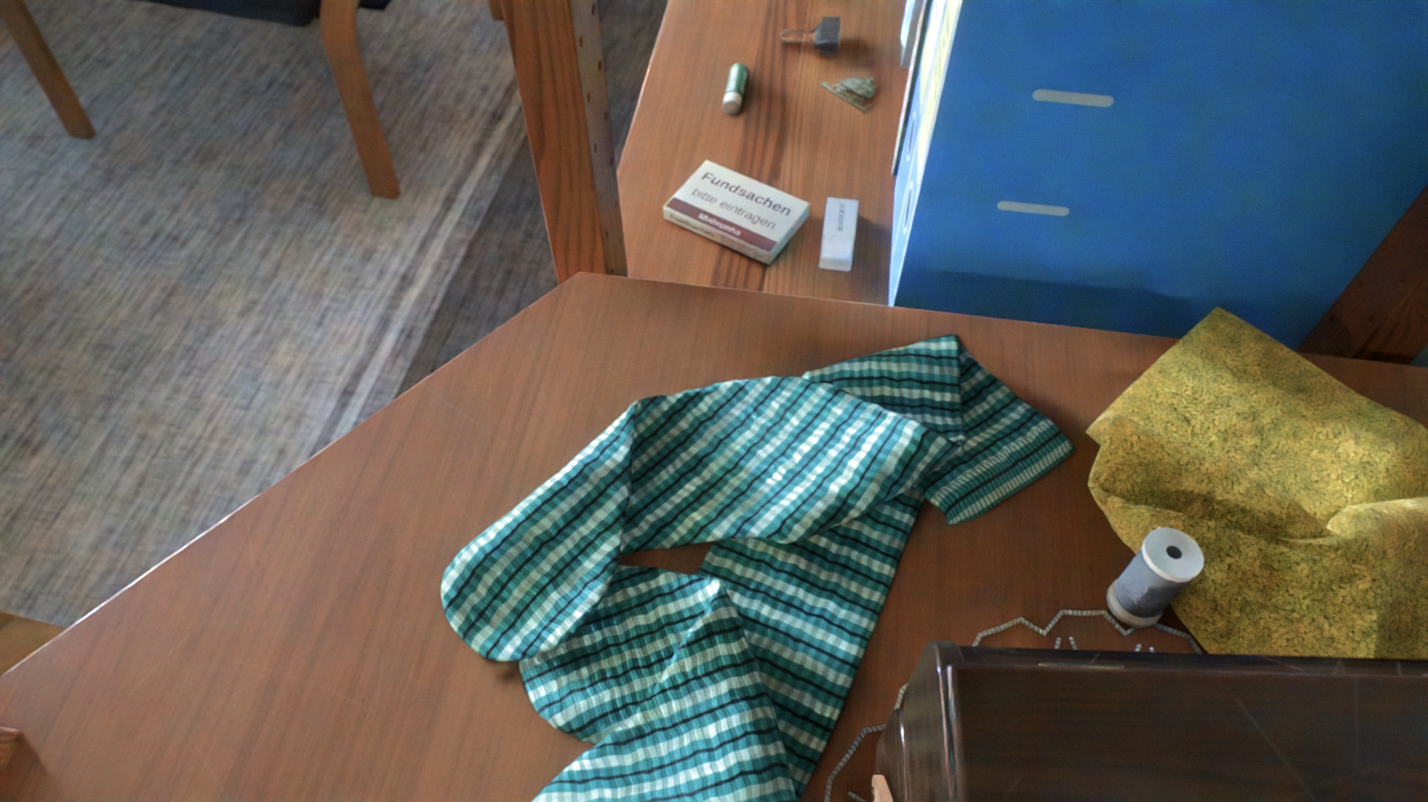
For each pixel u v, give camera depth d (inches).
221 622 17.15
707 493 18.43
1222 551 16.44
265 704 16.31
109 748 15.87
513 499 18.59
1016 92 19.01
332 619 17.19
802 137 29.88
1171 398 19.73
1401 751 9.71
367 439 19.38
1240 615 16.21
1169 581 15.85
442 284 59.60
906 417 18.06
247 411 54.19
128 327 57.73
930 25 23.14
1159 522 16.84
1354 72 17.53
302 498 18.60
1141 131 19.32
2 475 51.80
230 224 62.67
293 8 53.23
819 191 28.50
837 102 30.84
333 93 70.32
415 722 16.15
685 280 26.50
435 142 67.15
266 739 15.97
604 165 21.00
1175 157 19.71
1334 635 15.73
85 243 61.77
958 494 18.09
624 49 73.16
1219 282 22.42
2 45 74.18
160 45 73.90
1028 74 18.63
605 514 17.82
